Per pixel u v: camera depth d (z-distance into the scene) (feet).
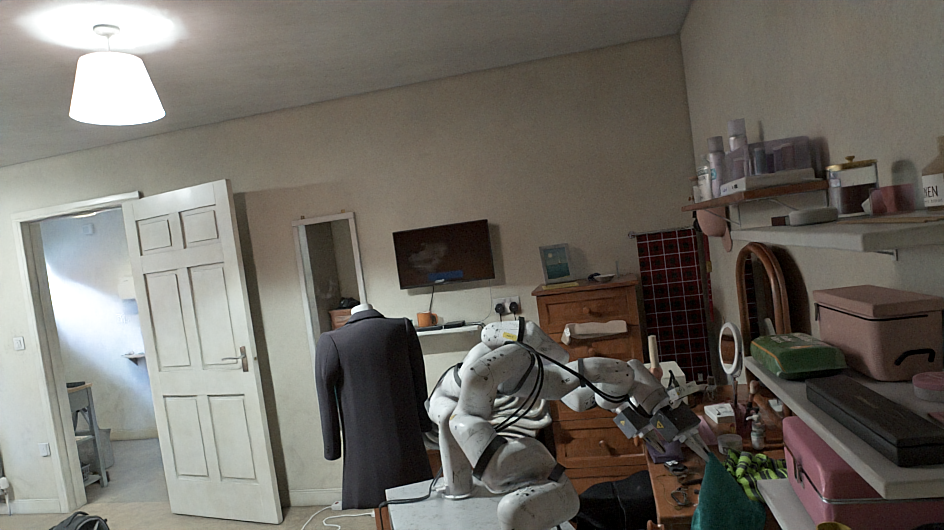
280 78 9.606
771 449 5.593
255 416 11.131
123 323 18.804
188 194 11.271
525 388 4.735
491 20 8.317
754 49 5.871
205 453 11.832
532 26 8.770
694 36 8.767
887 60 3.339
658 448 5.415
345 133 11.281
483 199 10.853
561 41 9.636
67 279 19.114
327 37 8.130
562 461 9.416
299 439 11.943
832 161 4.309
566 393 4.741
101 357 19.068
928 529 2.765
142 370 18.790
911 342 2.974
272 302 11.839
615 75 10.243
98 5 6.281
